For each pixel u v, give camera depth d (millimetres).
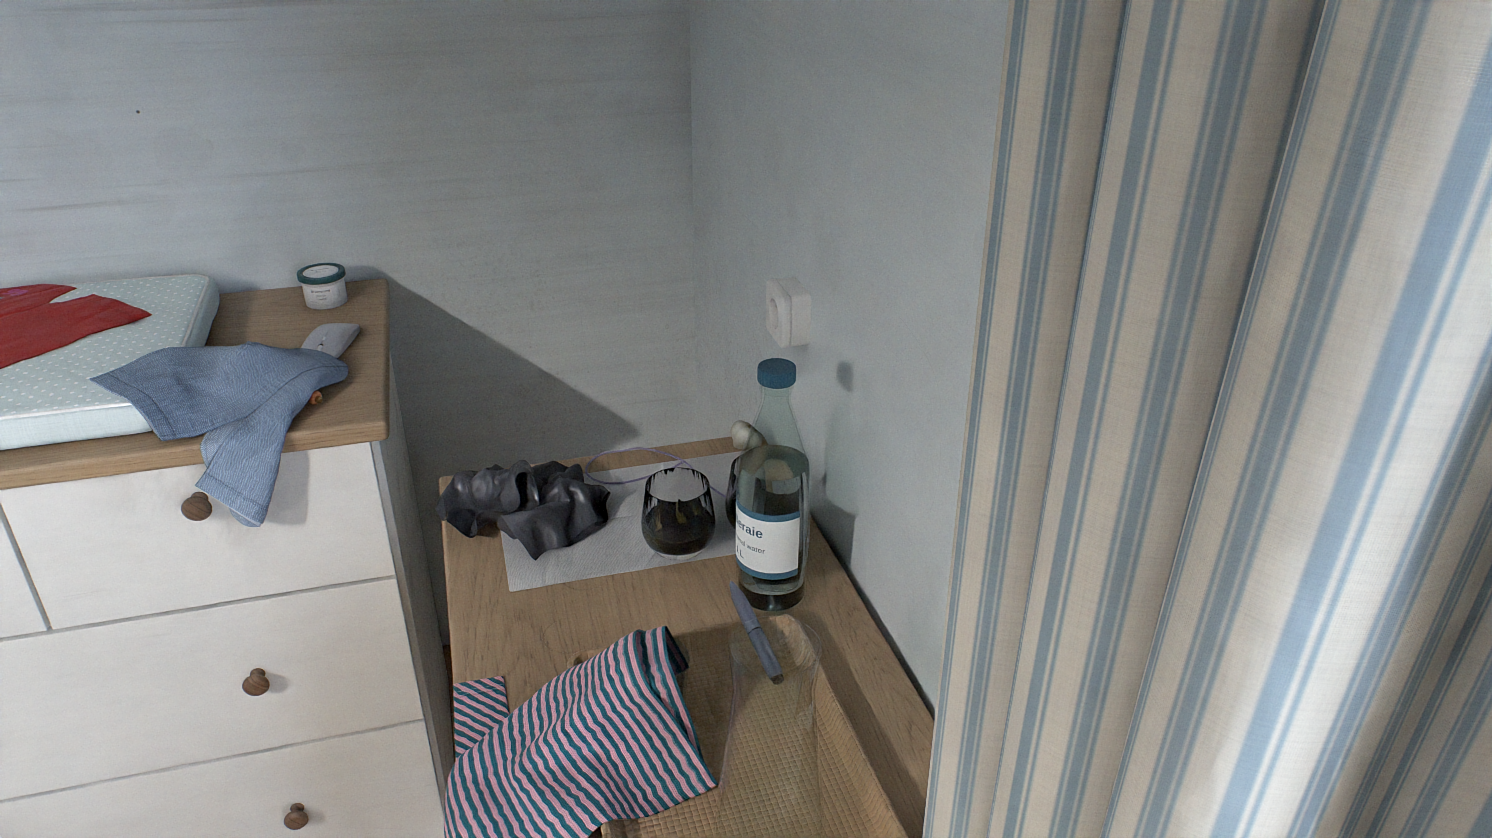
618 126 1742
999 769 532
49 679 1387
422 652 1600
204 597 1392
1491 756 386
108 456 1254
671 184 1814
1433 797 399
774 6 1282
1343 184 270
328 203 1674
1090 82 430
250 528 1362
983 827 649
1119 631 438
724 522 1349
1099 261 386
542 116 1700
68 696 1406
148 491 1301
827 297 1238
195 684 1452
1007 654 581
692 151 1793
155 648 1408
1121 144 364
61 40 1471
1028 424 510
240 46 1535
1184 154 346
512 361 1891
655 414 2025
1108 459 407
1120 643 440
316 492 1364
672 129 1769
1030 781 499
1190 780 368
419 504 1978
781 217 1366
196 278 1600
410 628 1528
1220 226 352
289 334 1548
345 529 1401
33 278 1607
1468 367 274
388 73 1607
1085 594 437
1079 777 481
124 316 1466
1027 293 481
